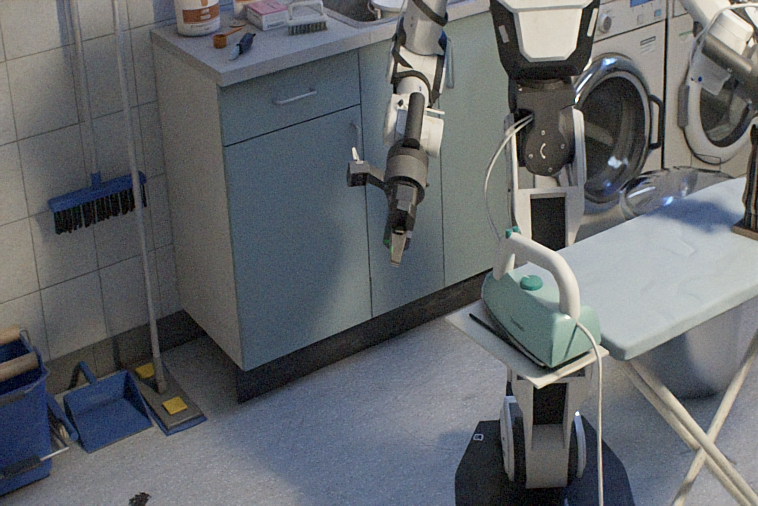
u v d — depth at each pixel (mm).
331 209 3731
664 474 3349
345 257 3807
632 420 3580
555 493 3005
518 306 2114
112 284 3951
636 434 3518
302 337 3791
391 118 2435
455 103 3899
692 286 2240
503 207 4130
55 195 3764
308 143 3623
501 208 4126
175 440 3659
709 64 2263
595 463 3097
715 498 3245
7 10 3537
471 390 3779
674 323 2140
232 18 3837
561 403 2804
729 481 2709
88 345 3959
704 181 3612
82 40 3688
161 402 3812
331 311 3829
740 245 2367
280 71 3507
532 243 2099
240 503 3373
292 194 3637
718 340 3594
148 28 3799
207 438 3656
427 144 2441
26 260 3764
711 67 2262
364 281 3873
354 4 4059
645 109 4165
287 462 3523
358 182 2403
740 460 3378
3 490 3453
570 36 2497
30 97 3642
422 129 2434
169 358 4075
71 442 3688
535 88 2588
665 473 3353
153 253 4007
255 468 3509
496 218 4124
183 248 3953
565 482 2902
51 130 3706
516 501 2989
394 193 2351
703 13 2502
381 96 3730
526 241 2110
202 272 3843
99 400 3835
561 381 2704
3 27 3543
